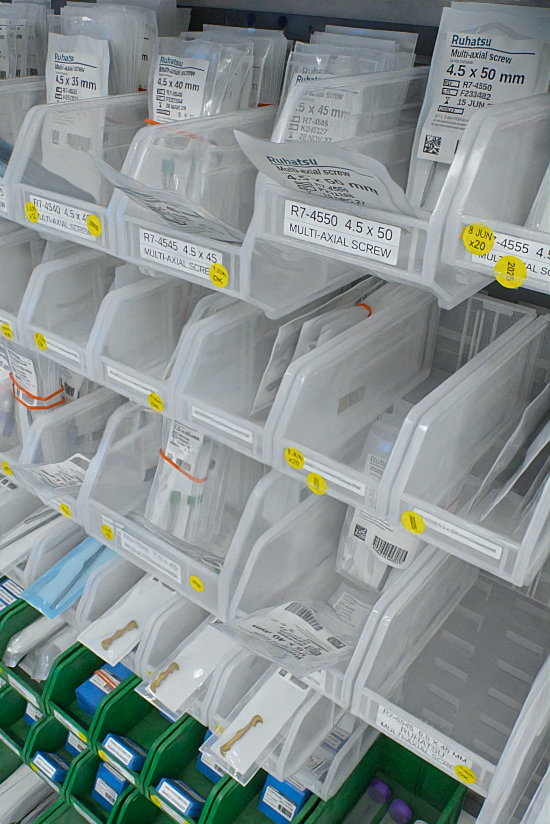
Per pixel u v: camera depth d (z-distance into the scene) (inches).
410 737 24.70
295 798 38.81
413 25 26.51
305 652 25.69
